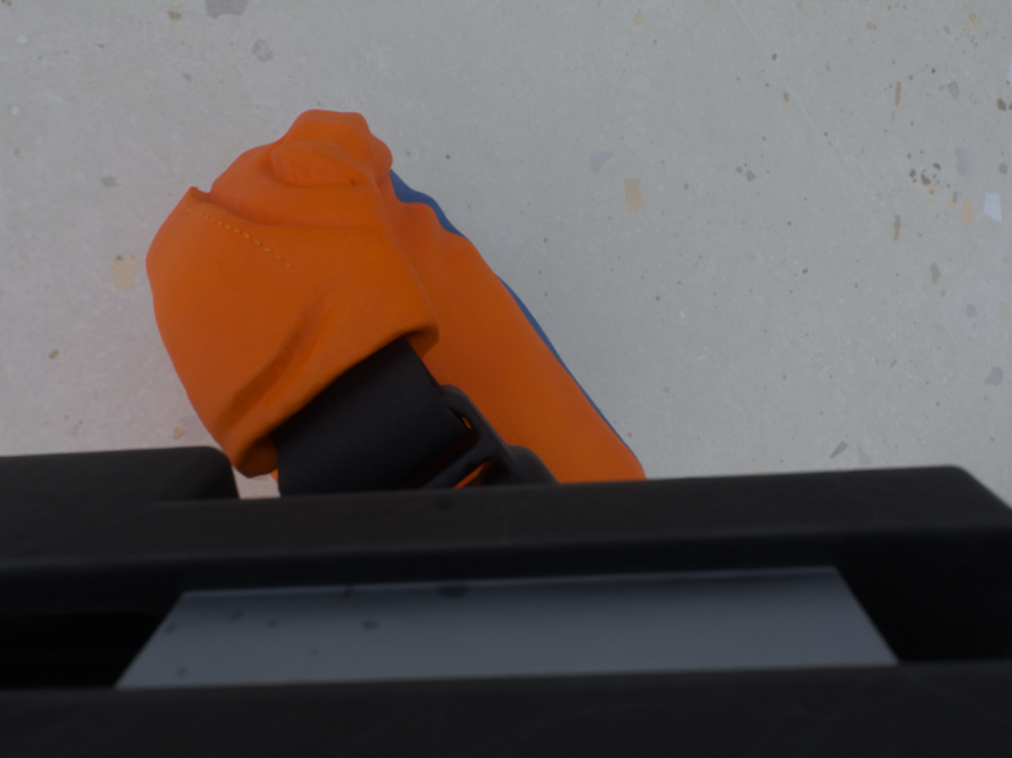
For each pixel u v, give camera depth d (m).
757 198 0.271
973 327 0.317
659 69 0.256
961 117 0.319
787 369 0.274
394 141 0.216
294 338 0.077
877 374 0.293
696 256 0.259
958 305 0.314
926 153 0.309
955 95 0.318
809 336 0.279
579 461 0.123
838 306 0.286
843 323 0.286
